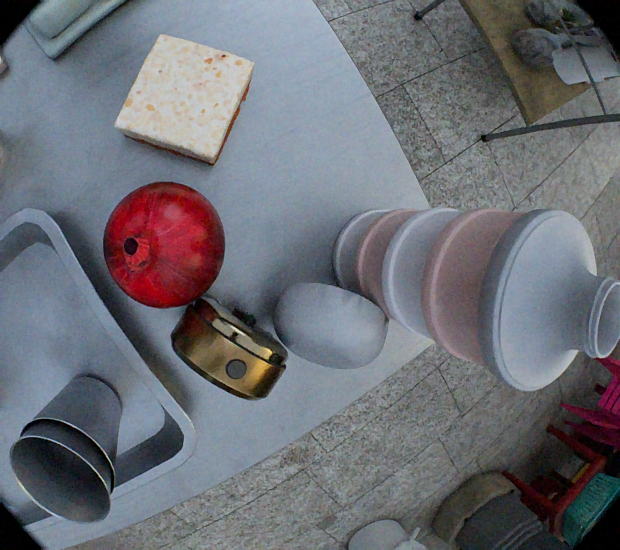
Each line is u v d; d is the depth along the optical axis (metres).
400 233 0.205
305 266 0.287
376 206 0.296
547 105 0.946
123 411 0.262
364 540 1.241
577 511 1.036
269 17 0.249
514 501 1.269
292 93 0.265
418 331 0.204
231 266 0.272
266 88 0.259
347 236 0.278
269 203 0.273
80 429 0.170
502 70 0.908
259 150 0.265
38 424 0.159
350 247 0.265
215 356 0.202
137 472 0.247
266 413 0.296
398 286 0.198
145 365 0.235
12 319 0.226
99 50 0.216
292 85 0.264
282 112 0.265
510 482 1.379
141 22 0.222
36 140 0.214
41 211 0.200
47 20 0.155
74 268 0.213
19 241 0.214
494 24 0.854
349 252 0.264
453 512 1.335
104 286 0.247
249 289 0.278
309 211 0.282
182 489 0.285
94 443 0.175
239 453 0.295
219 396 0.283
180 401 0.275
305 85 0.266
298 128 0.270
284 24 0.253
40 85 0.206
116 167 0.238
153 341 0.263
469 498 1.347
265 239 0.276
